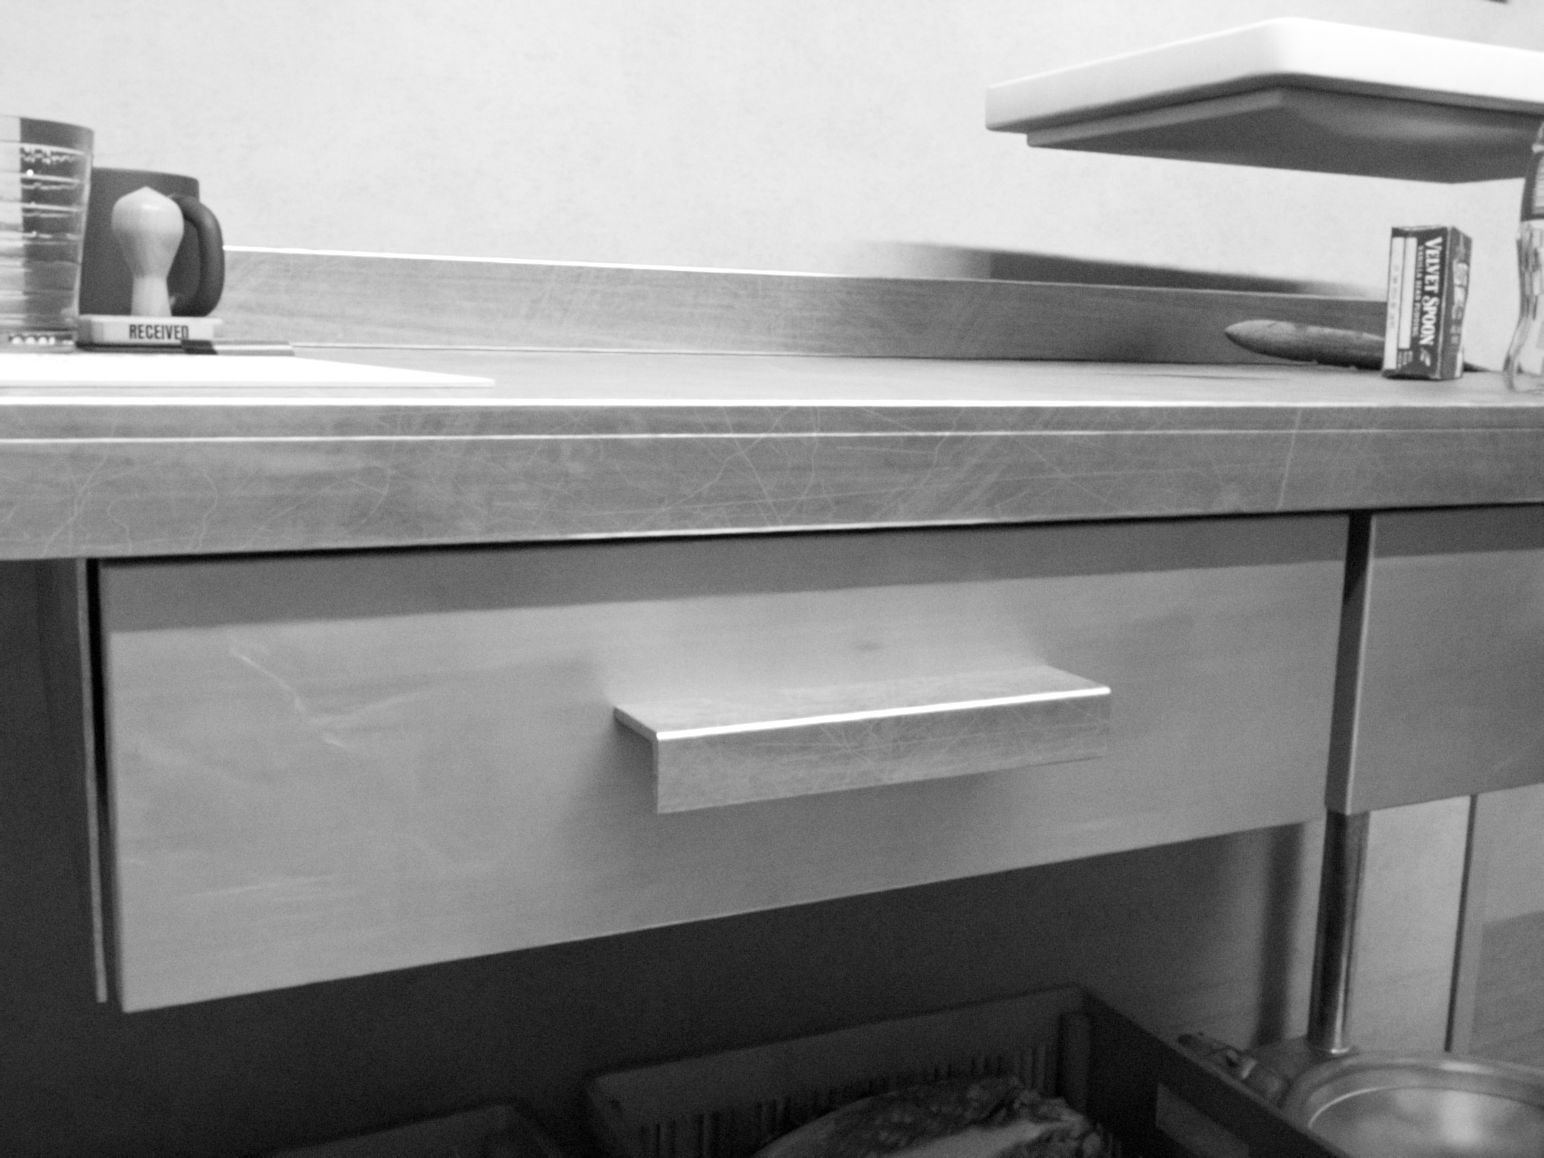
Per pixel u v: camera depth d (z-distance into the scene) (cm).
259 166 96.1
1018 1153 95.6
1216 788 57.9
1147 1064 108.5
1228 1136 127.8
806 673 49.0
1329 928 142.0
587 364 75.6
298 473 39.8
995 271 121.8
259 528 39.6
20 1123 98.6
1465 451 59.4
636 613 46.0
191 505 38.7
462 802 44.5
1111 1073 112.3
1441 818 156.3
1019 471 50.1
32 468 37.0
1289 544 57.6
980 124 119.1
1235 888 144.6
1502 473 60.6
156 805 40.6
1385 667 61.0
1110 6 122.8
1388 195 139.6
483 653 44.1
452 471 41.6
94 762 41.7
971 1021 111.6
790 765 45.3
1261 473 54.8
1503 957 176.6
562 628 45.0
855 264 116.1
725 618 47.4
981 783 52.9
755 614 47.8
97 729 55.8
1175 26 126.0
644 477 44.2
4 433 36.6
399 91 99.2
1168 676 55.9
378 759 43.2
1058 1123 99.5
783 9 110.3
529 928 46.1
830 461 46.8
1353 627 60.6
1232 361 129.1
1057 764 54.2
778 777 45.2
